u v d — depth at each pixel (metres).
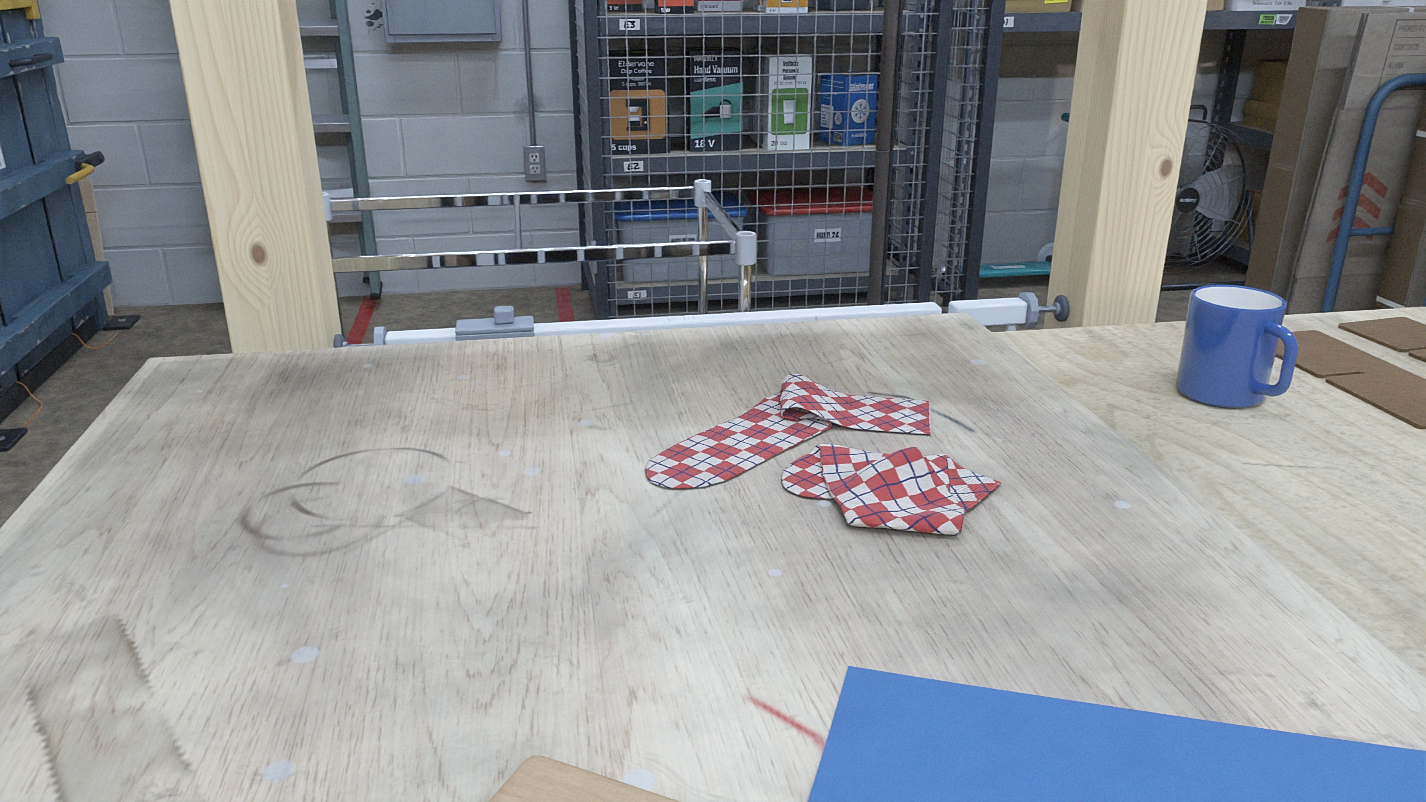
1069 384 0.992
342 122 3.424
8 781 0.463
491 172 3.719
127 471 0.737
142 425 0.808
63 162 3.085
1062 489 0.713
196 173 3.557
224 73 0.959
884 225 1.748
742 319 1.167
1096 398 0.961
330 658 0.543
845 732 0.491
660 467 0.737
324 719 0.500
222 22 0.944
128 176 3.526
